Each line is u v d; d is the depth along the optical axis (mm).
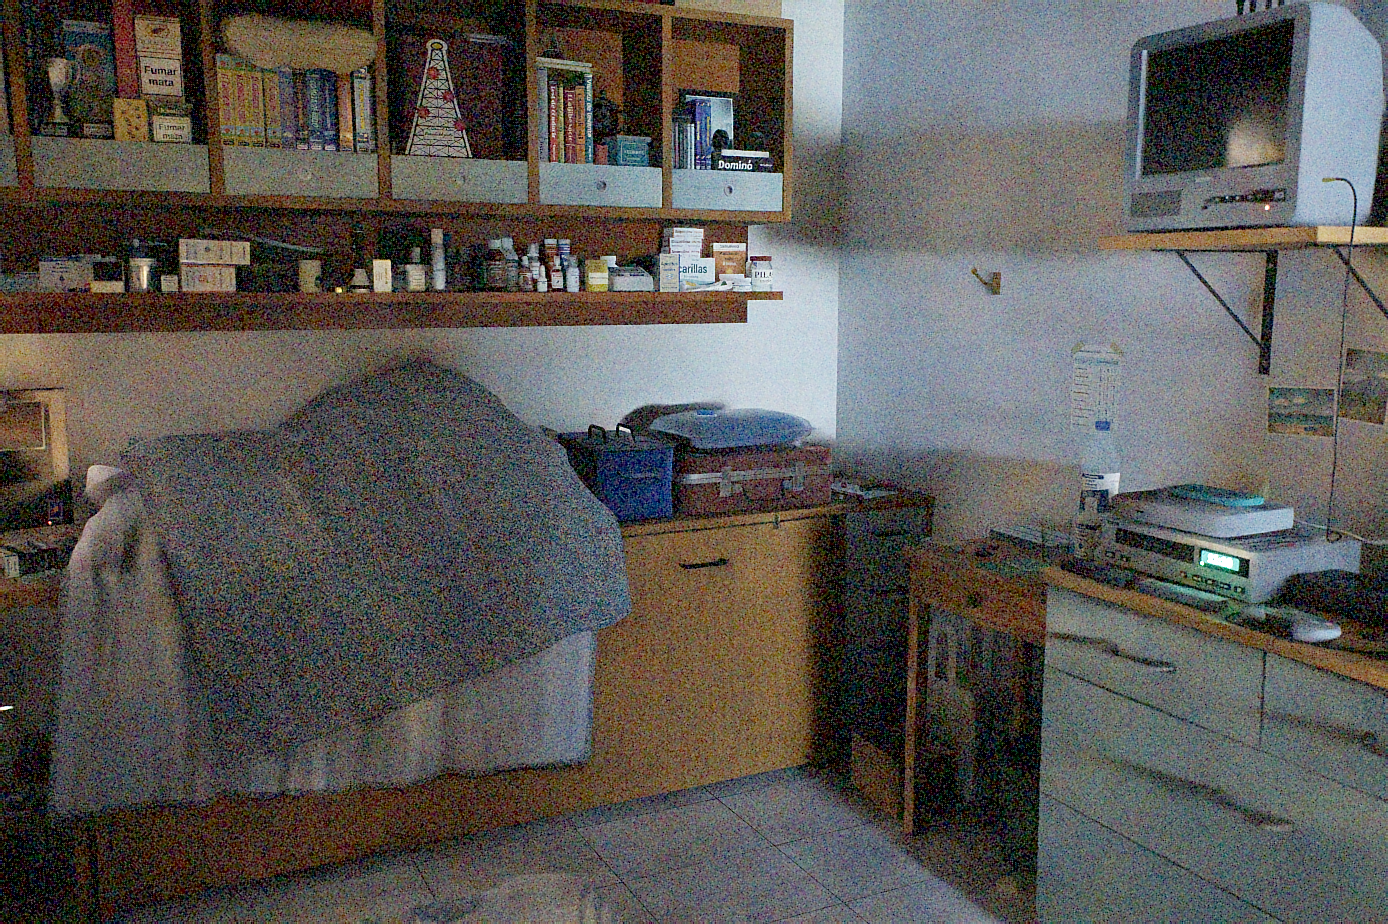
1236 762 1996
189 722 2574
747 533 3175
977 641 3320
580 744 3005
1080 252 2890
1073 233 2907
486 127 3019
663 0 3269
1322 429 2354
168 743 2579
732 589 3176
